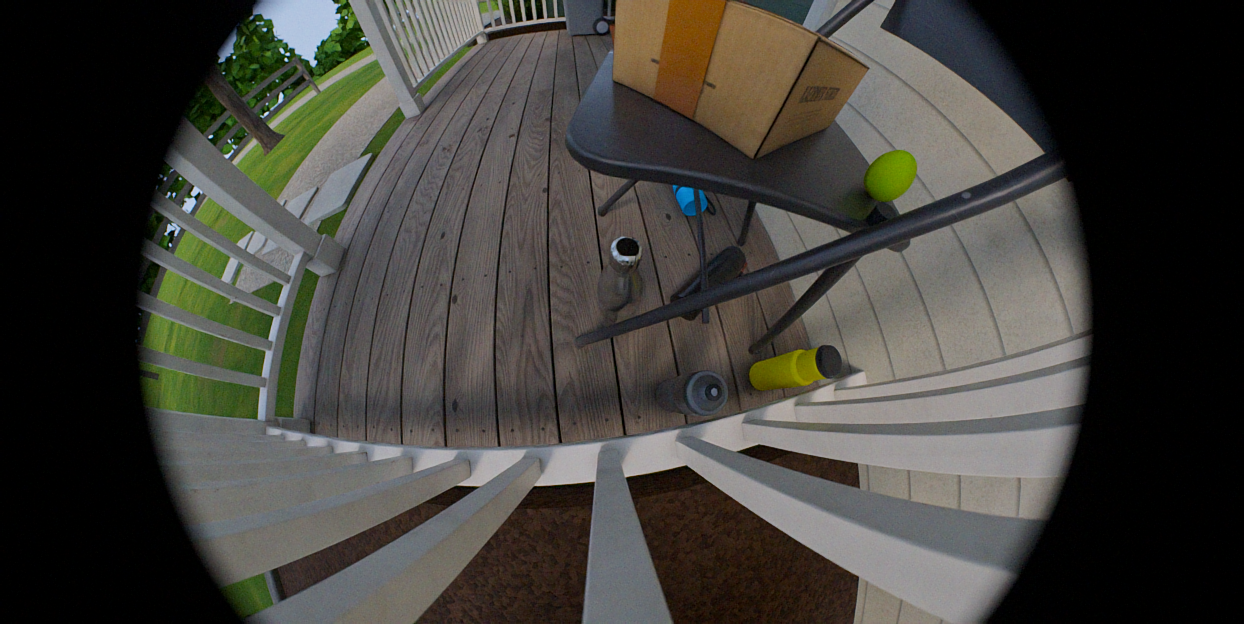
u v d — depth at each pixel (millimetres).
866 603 222
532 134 842
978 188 53
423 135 883
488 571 309
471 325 563
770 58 86
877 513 58
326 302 559
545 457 340
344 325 538
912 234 104
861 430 155
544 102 956
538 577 314
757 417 372
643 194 730
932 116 146
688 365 555
